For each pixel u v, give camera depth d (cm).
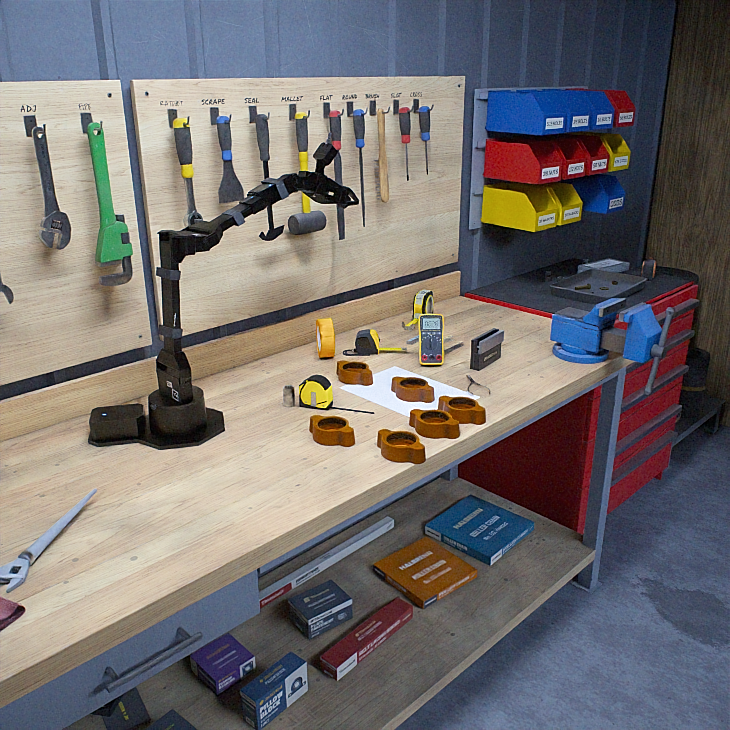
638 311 190.8
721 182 335.5
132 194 167.9
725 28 317.1
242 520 132.3
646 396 266.6
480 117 250.8
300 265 209.1
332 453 155.7
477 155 255.0
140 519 132.9
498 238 280.4
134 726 177.4
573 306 252.5
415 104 224.2
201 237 153.8
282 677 179.6
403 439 157.8
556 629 232.2
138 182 172.3
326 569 234.5
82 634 105.3
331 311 222.9
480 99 248.3
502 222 257.9
